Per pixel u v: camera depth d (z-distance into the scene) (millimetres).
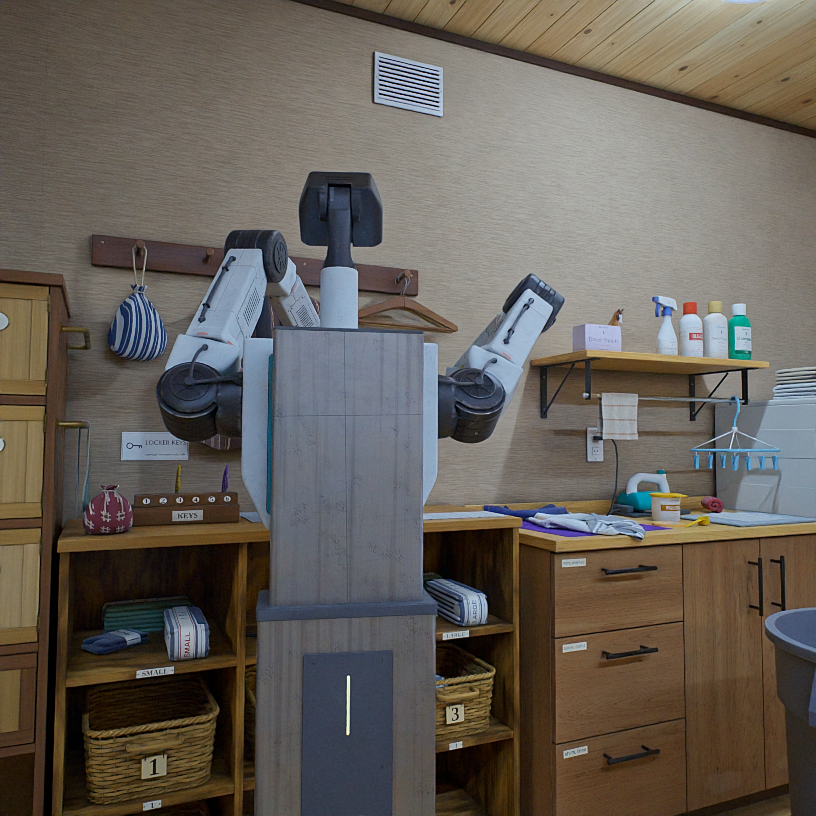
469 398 1190
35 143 1790
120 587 1801
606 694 1833
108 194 1854
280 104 2058
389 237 2180
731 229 2789
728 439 2617
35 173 1786
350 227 1188
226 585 1682
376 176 2172
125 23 1893
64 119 1820
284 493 955
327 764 928
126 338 1774
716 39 2330
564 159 2470
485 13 2193
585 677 1809
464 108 2313
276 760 919
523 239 2383
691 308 2345
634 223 2586
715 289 2737
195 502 1678
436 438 1119
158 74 1921
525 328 1365
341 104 2137
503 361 1271
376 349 988
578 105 2507
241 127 2008
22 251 1765
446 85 2290
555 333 2418
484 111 2345
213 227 1962
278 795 917
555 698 1770
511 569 1836
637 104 2621
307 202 1199
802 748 1443
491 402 1194
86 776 1453
